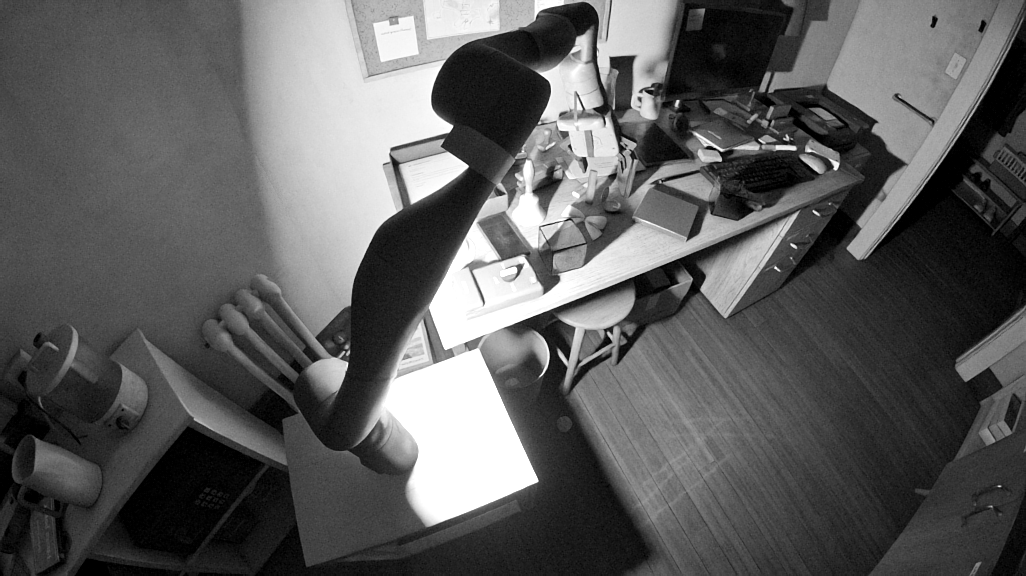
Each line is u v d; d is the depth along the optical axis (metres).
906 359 1.444
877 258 1.881
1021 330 0.995
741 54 1.015
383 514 0.608
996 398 1.144
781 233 1.164
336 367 0.448
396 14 0.764
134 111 0.538
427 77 0.935
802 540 1.022
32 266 0.432
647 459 1.247
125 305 0.667
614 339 1.323
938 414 1.247
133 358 0.638
